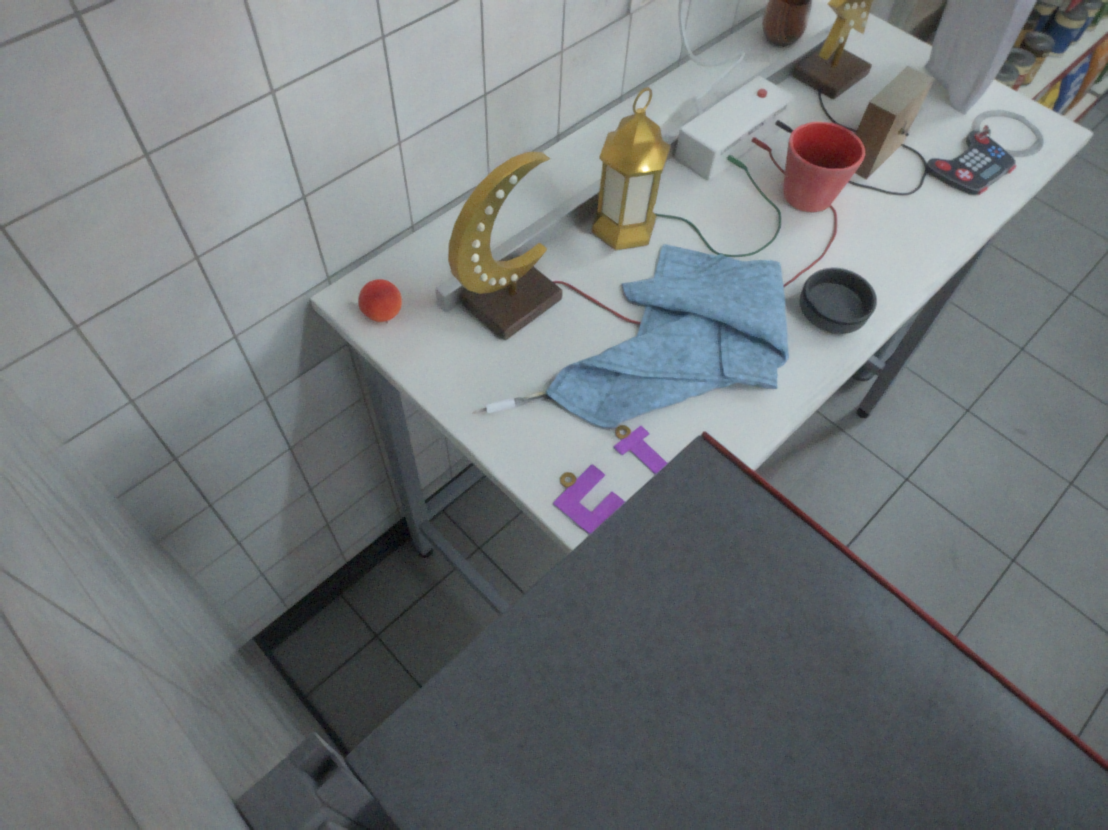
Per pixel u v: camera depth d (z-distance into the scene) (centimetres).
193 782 32.8
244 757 48.6
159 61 75.8
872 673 46.2
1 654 23.3
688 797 42.4
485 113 113.8
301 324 114.3
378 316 105.9
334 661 173.0
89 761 23.4
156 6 72.4
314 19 84.8
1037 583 188.4
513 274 105.0
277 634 170.3
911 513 196.9
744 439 101.0
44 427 89.6
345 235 109.2
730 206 122.8
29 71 68.3
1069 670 177.8
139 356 96.9
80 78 71.7
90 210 80.4
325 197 102.1
